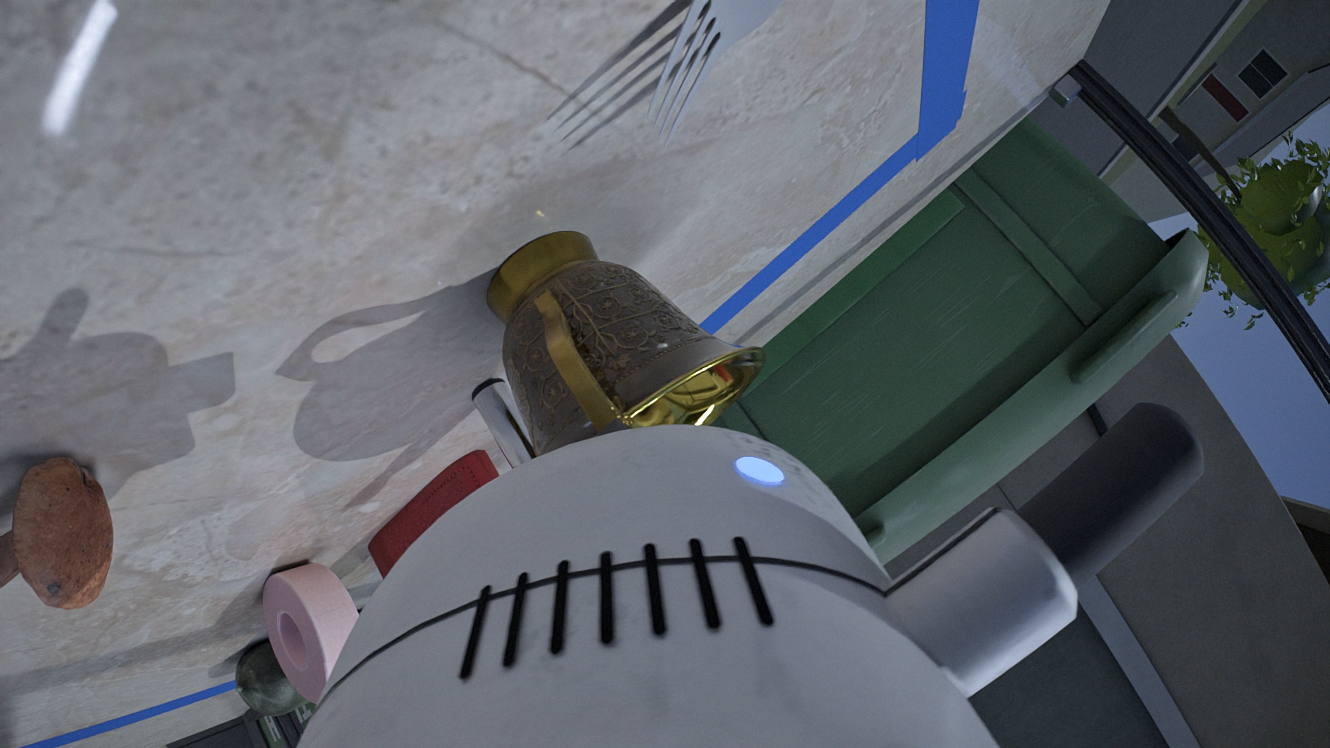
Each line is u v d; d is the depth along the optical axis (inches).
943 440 20.06
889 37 7.48
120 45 2.40
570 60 4.82
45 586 3.69
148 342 4.21
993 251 19.62
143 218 3.36
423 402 8.41
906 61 8.39
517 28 4.20
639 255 8.78
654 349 5.82
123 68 2.51
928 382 20.49
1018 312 19.08
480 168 5.30
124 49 2.43
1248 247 12.22
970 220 20.07
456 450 10.72
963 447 18.96
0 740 7.54
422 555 2.15
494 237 6.32
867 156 10.87
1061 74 14.47
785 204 10.48
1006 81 12.04
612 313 6.08
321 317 5.55
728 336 15.65
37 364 3.46
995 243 19.59
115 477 5.10
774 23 5.91
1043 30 10.63
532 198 6.16
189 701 13.60
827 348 22.38
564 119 5.42
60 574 3.84
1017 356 19.01
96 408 4.26
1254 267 12.08
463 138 4.86
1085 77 14.51
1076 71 14.50
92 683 8.51
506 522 1.98
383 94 3.97
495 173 5.49
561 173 6.10
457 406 9.23
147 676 10.09
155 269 3.75
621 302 6.20
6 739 7.70
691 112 6.51
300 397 6.36
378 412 7.81
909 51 8.16
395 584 2.10
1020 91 13.38
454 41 3.96
